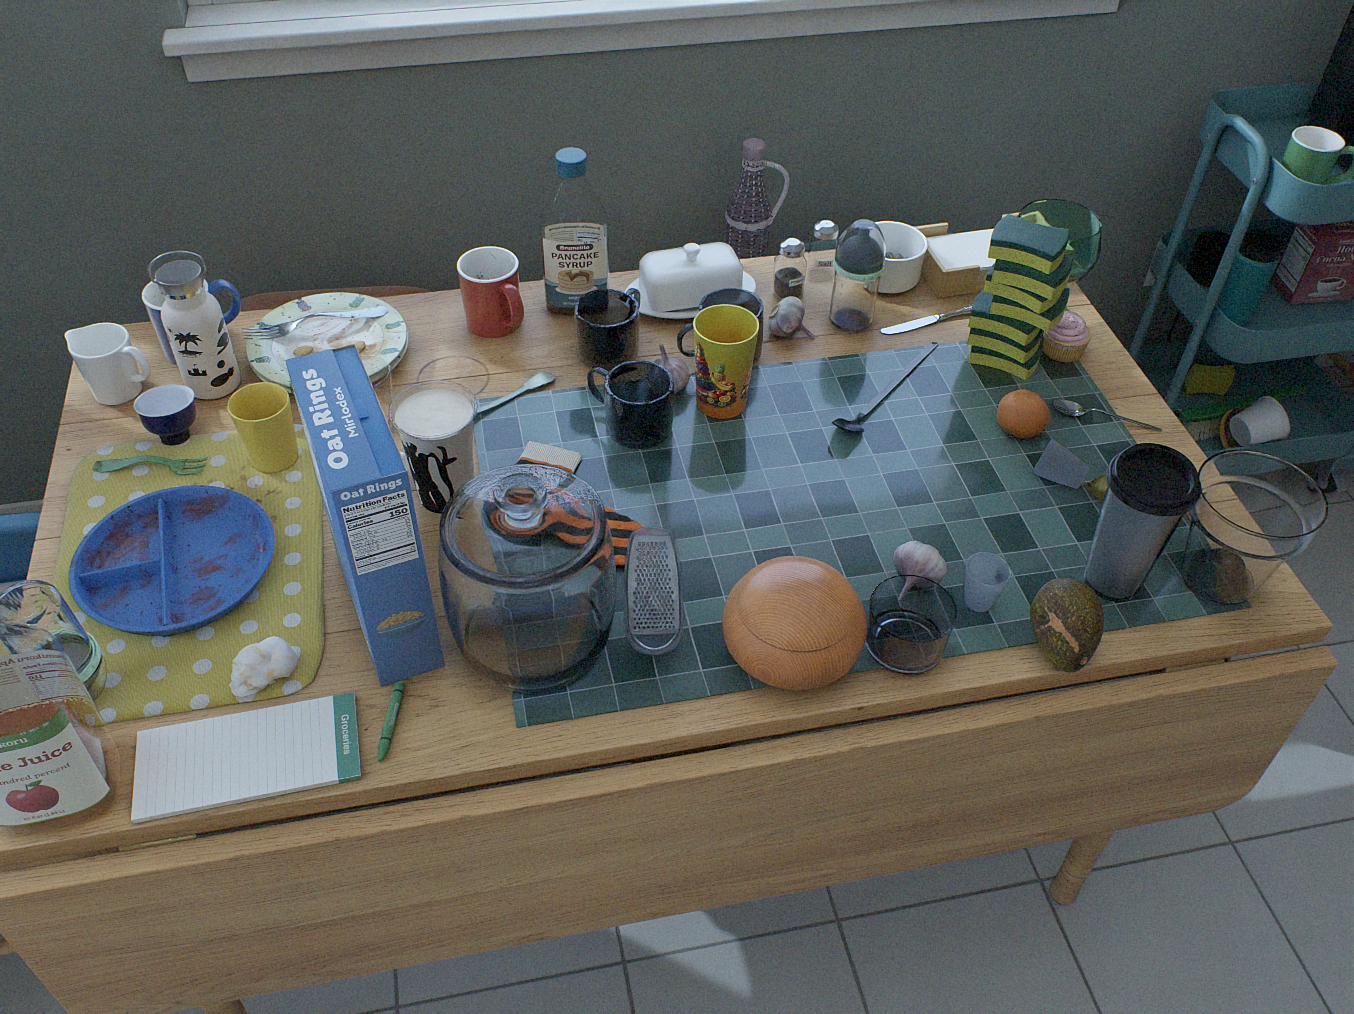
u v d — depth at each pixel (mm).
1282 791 2039
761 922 1860
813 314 1705
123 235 1998
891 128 2159
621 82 1991
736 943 1835
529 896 1316
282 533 1388
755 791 1257
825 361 1627
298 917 1245
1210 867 1938
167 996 1305
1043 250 1485
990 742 1287
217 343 1503
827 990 1787
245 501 1387
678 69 1995
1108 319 2604
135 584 1325
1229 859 1949
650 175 2124
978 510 1436
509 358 1623
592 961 1811
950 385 1597
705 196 2178
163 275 1444
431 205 2077
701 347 1469
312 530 1391
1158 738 1360
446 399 1367
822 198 2233
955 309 1720
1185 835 1978
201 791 1146
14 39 1750
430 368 1605
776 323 1641
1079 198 2357
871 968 1812
